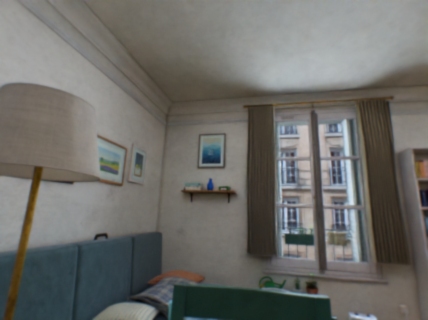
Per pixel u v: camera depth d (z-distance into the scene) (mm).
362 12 1756
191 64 2439
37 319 1255
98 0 1727
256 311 632
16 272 684
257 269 2719
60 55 1689
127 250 2068
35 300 1253
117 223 2288
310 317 597
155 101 3039
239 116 3174
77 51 1838
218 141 3142
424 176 2437
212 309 645
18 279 685
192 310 648
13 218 1369
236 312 639
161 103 3162
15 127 626
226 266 2794
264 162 2839
